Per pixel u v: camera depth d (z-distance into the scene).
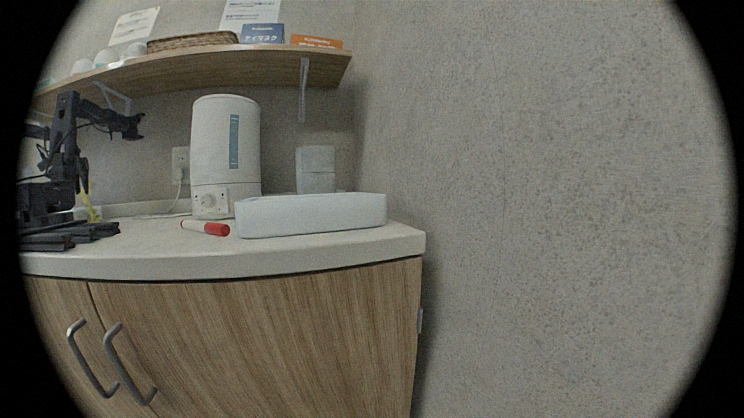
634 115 0.067
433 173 0.289
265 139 0.567
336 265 0.207
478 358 0.204
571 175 0.117
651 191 0.063
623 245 0.081
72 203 0.147
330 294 0.213
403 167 0.371
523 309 0.156
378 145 0.477
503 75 0.160
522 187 0.161
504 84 0.161
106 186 0.355
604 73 0.078
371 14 0.459
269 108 0.560
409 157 0.349
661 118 0.051
